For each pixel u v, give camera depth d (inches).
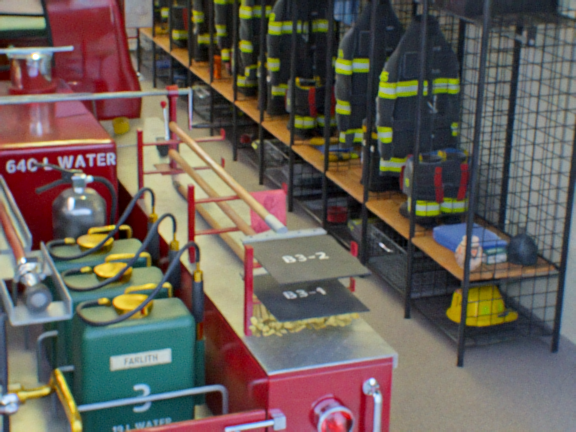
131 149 205.35
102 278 145.12
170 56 413.31
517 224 251.74
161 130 216.87
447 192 252.84
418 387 226.04
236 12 342.93
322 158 297.59
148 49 445.38
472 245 230.50
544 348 243.12
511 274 232.61
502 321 242.25
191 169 177.86
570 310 236.42
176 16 412.60
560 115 233.23
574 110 228.87
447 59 259.97
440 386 226.65
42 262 126.38
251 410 130.63
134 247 157.18
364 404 134.67
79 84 220.03
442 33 258.16
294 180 322.12
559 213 236.69
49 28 215.10
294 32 300.86
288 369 129.77
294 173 324.59
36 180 176.02
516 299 255.10
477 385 227.43
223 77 378.93
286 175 328.45
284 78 323.25
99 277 145.26
